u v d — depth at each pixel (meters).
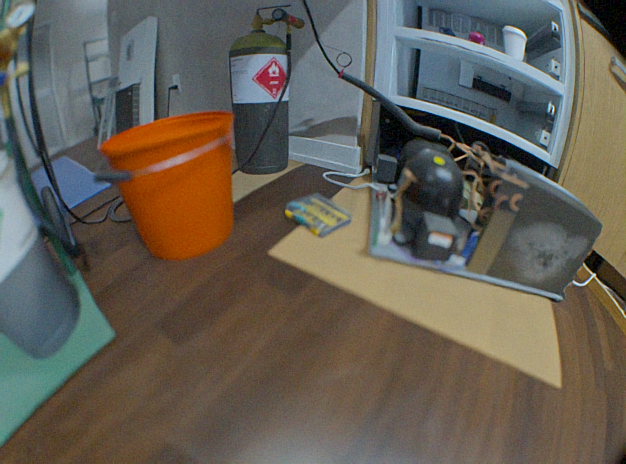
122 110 1.157
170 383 0.280
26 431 0.156
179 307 0.381
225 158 0.415
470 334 0.316
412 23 0.613
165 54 0.950
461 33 0.578
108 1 0.827
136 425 0.227
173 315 0.368
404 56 0.644
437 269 0.436
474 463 0.165
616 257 0.238
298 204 0.565
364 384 0.282
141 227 0.421
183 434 0.229
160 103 1.211
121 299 0.388
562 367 0.214
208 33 0.755
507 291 0.376
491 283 0.399
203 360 0.311
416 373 0.285
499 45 0.487
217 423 0.244
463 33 0.571
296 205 0.561
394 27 0.474
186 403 0.261
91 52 1.831
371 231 0.489
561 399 0.170
